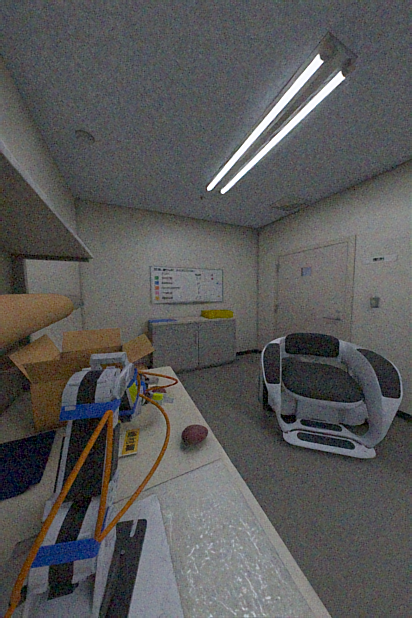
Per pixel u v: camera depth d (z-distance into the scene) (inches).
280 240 107.79
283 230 105.52
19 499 16.52
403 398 62.73
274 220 110.18
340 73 34.18
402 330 62.25
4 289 30.51
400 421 61.67
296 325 99.86
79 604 9.19
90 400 11.74
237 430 57.87
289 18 28.38
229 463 19.92
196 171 64.74
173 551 13.20
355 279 74.11
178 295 104.90
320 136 50.15
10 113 34.69
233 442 53.30
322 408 59.12
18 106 37.73
